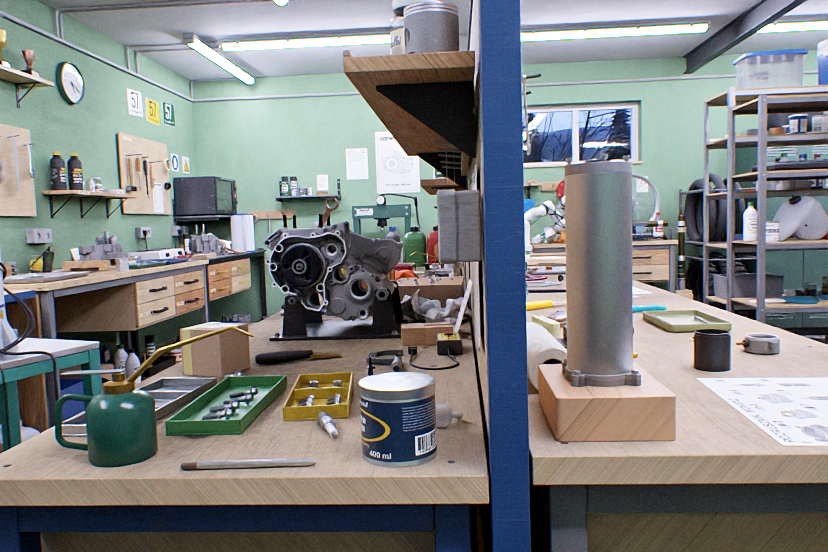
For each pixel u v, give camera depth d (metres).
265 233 6.619
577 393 0.739
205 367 1.202
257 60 5.840
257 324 1.825
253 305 6.689
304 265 1.550
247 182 6.588
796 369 1.024
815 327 5.923
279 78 6.482
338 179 6.522
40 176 4.132
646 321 1.533
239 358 1.235
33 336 3.024
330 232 1.568
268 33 5.037
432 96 0.875
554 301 1.955
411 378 0.767
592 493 0.708
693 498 0.701
